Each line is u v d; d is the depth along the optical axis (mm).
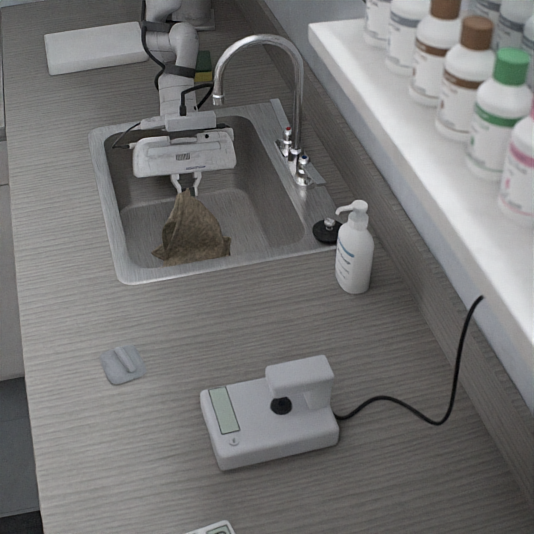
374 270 1425
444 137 759
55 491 1091
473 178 712
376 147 1467
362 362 1270
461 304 1222
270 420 1131
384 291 1386
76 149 1690
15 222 1514
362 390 1229
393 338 1308
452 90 723
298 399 1158
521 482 1090
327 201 1563
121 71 1932
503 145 681
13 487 2129
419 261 1319
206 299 1369
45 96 1849
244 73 1924
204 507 1079
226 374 1251
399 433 1170
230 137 1645
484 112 672
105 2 2227
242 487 1103
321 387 1109
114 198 1565
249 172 1844
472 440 1160
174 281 1400
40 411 1192
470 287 1199
